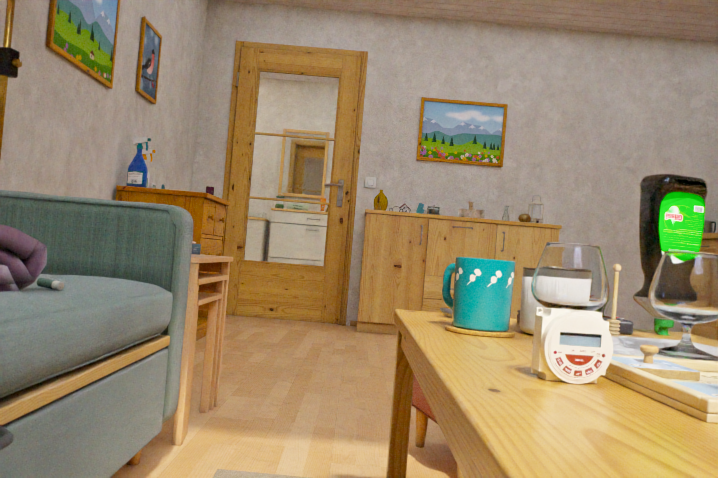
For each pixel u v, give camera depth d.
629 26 5.121
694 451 0.384
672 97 5.281
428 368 0.661
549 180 5.262
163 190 3.583
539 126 5.270
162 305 1.466
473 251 4.814
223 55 5.267
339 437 2.032
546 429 0.407
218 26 5.272
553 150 5.267
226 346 3.655
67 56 2.883
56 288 1.129
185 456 1.733
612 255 5.252
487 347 0.790
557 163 5.265
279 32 5.274
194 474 1.604
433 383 0.614
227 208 5.228
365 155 5.257
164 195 3.597
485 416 0.429
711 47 5.291
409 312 1.211
